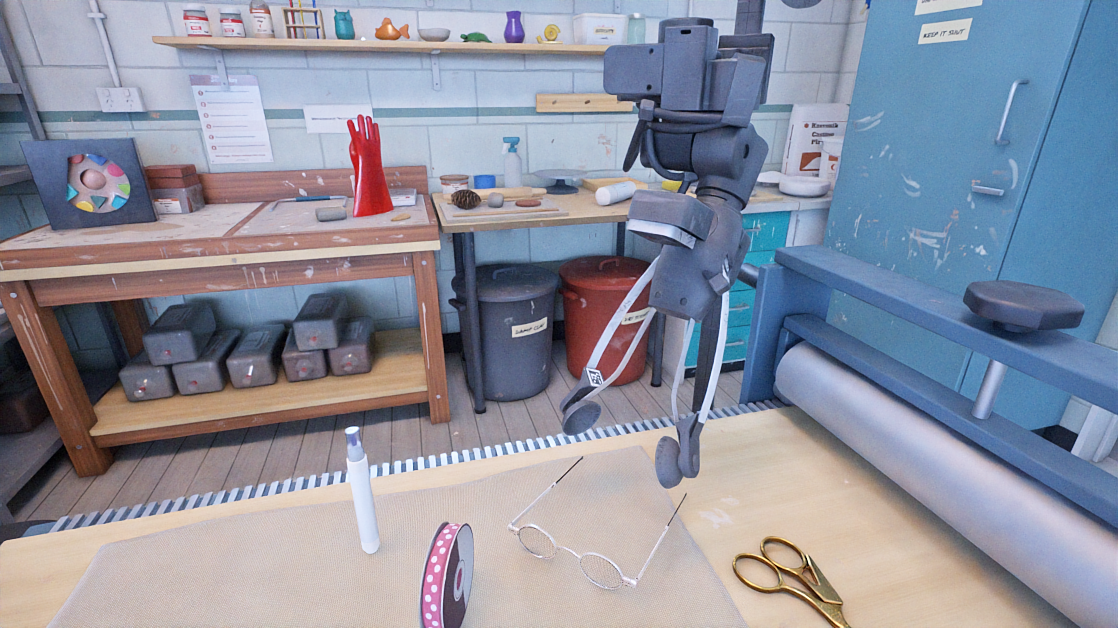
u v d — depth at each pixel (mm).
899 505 500
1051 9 1225
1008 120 1337
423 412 2024
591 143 2299
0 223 1851
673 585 417
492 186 2120
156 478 1679
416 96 2049
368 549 441
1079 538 359
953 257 1512
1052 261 1454
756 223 1997
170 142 1894
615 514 488
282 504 503
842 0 2357
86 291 1504
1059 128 1283
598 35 1989
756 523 479
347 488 523
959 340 421
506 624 386
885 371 512
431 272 1733
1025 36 1281
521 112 2174
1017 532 386
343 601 406
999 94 1350
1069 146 1313
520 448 591
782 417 635
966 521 422
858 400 527
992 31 1350
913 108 1581
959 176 1471
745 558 443
